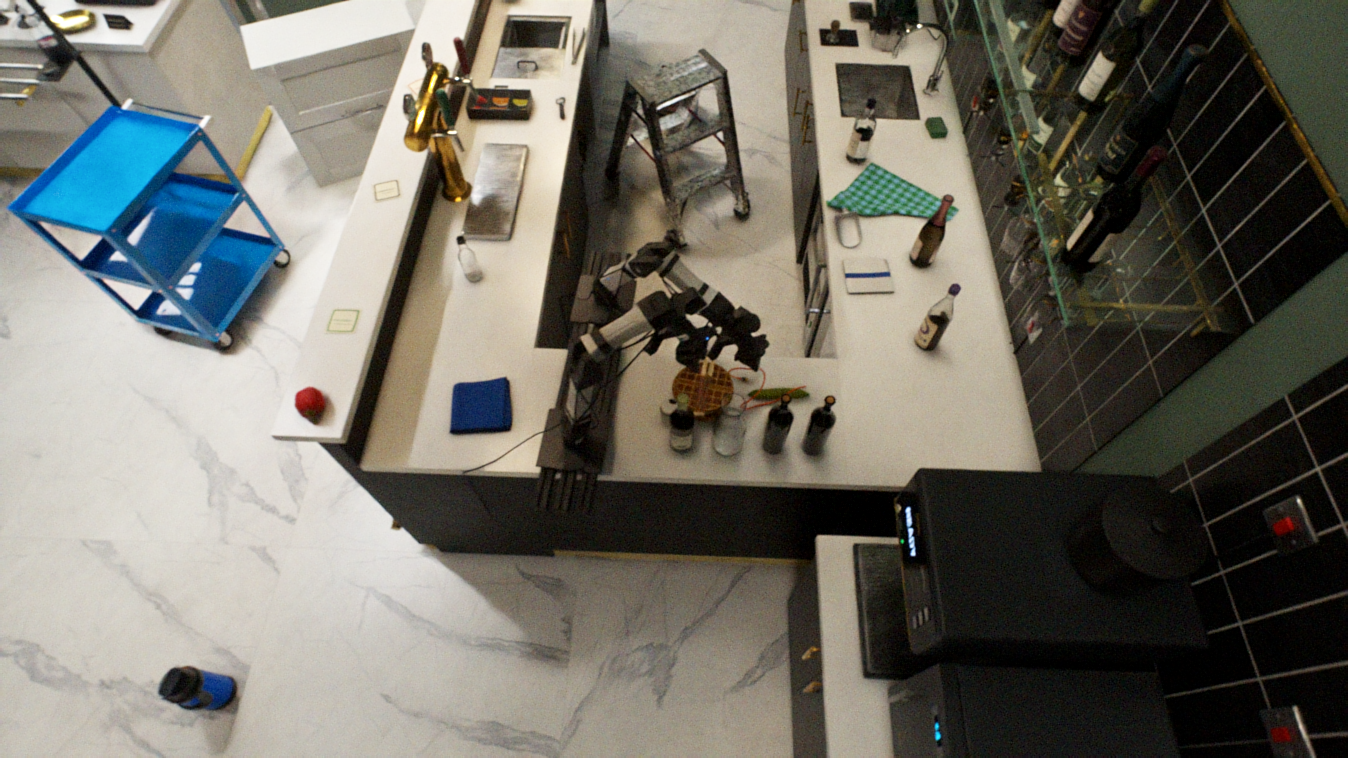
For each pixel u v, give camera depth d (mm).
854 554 2025
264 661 2753
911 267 2603
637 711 2683
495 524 2633
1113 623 1403
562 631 2823
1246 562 1395
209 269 3526
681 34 4702
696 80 3326
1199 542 1326
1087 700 1481
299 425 2038
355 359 2150
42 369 3388
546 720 2664
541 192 2765
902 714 1742
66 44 2987
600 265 2569
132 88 3424
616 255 2562
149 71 3337
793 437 2259
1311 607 1250
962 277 2583
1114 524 1341
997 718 1462
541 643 2800
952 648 1472
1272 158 1367
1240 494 1415
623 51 4607
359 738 2626
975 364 2401
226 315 3337
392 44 3512
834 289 2549
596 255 2570
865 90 3283
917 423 2288
